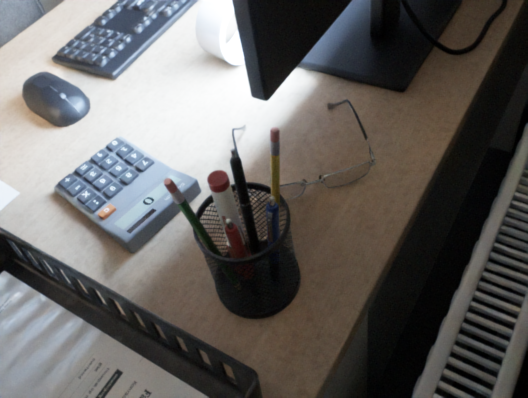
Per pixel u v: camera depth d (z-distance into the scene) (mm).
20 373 484
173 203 570
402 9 753
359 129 630
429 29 714
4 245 558
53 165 668
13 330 514
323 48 721
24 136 715
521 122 1566
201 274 530
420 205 564
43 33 886
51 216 611
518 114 1426
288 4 516
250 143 641
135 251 558
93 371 475
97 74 773
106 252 566
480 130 885
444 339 472
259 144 638
